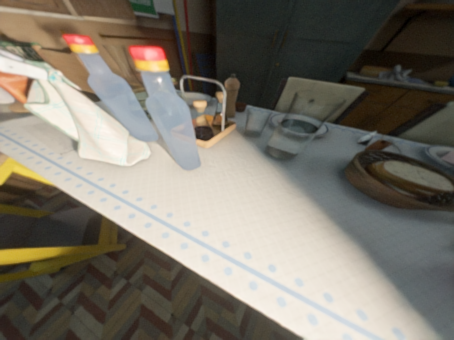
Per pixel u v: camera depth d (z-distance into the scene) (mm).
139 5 789
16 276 521
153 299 622
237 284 179
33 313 569
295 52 1025
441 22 923
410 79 1070
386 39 1069
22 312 569
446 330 161
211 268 190
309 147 434
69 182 278
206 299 634
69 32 745
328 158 398
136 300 617
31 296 604
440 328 162
